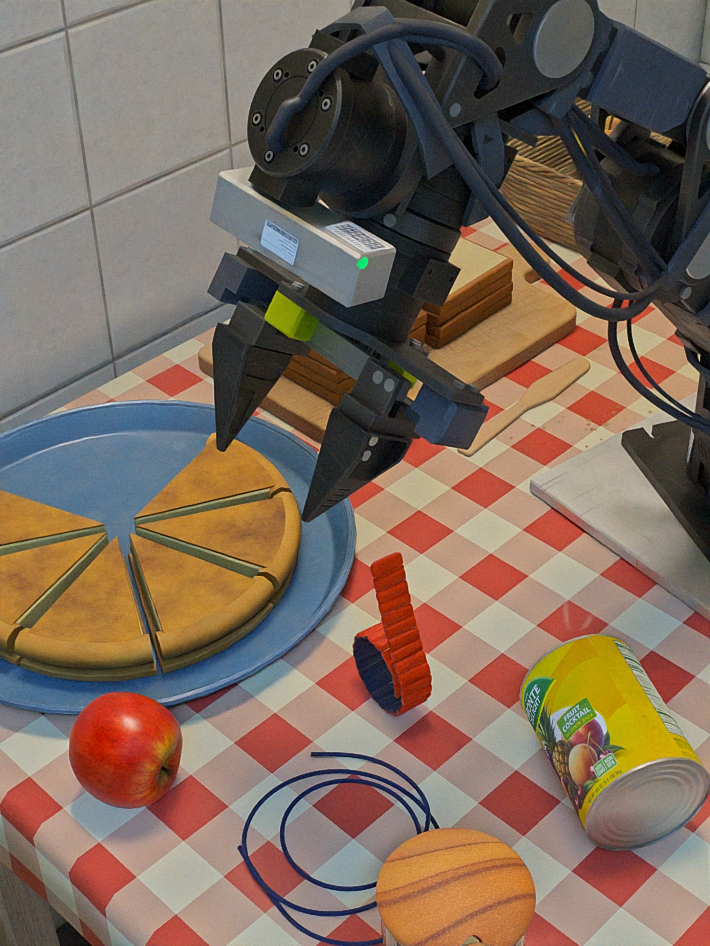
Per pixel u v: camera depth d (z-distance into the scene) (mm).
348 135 603
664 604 978
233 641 949
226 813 845
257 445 1118
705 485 1037
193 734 894
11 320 1144
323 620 972
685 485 1045
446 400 650
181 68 1158
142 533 1005
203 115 1197
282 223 621
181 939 778
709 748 877
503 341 1205
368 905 790
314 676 931
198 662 941
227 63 1191
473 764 871
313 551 1025
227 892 802
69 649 911
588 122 693
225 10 1164
